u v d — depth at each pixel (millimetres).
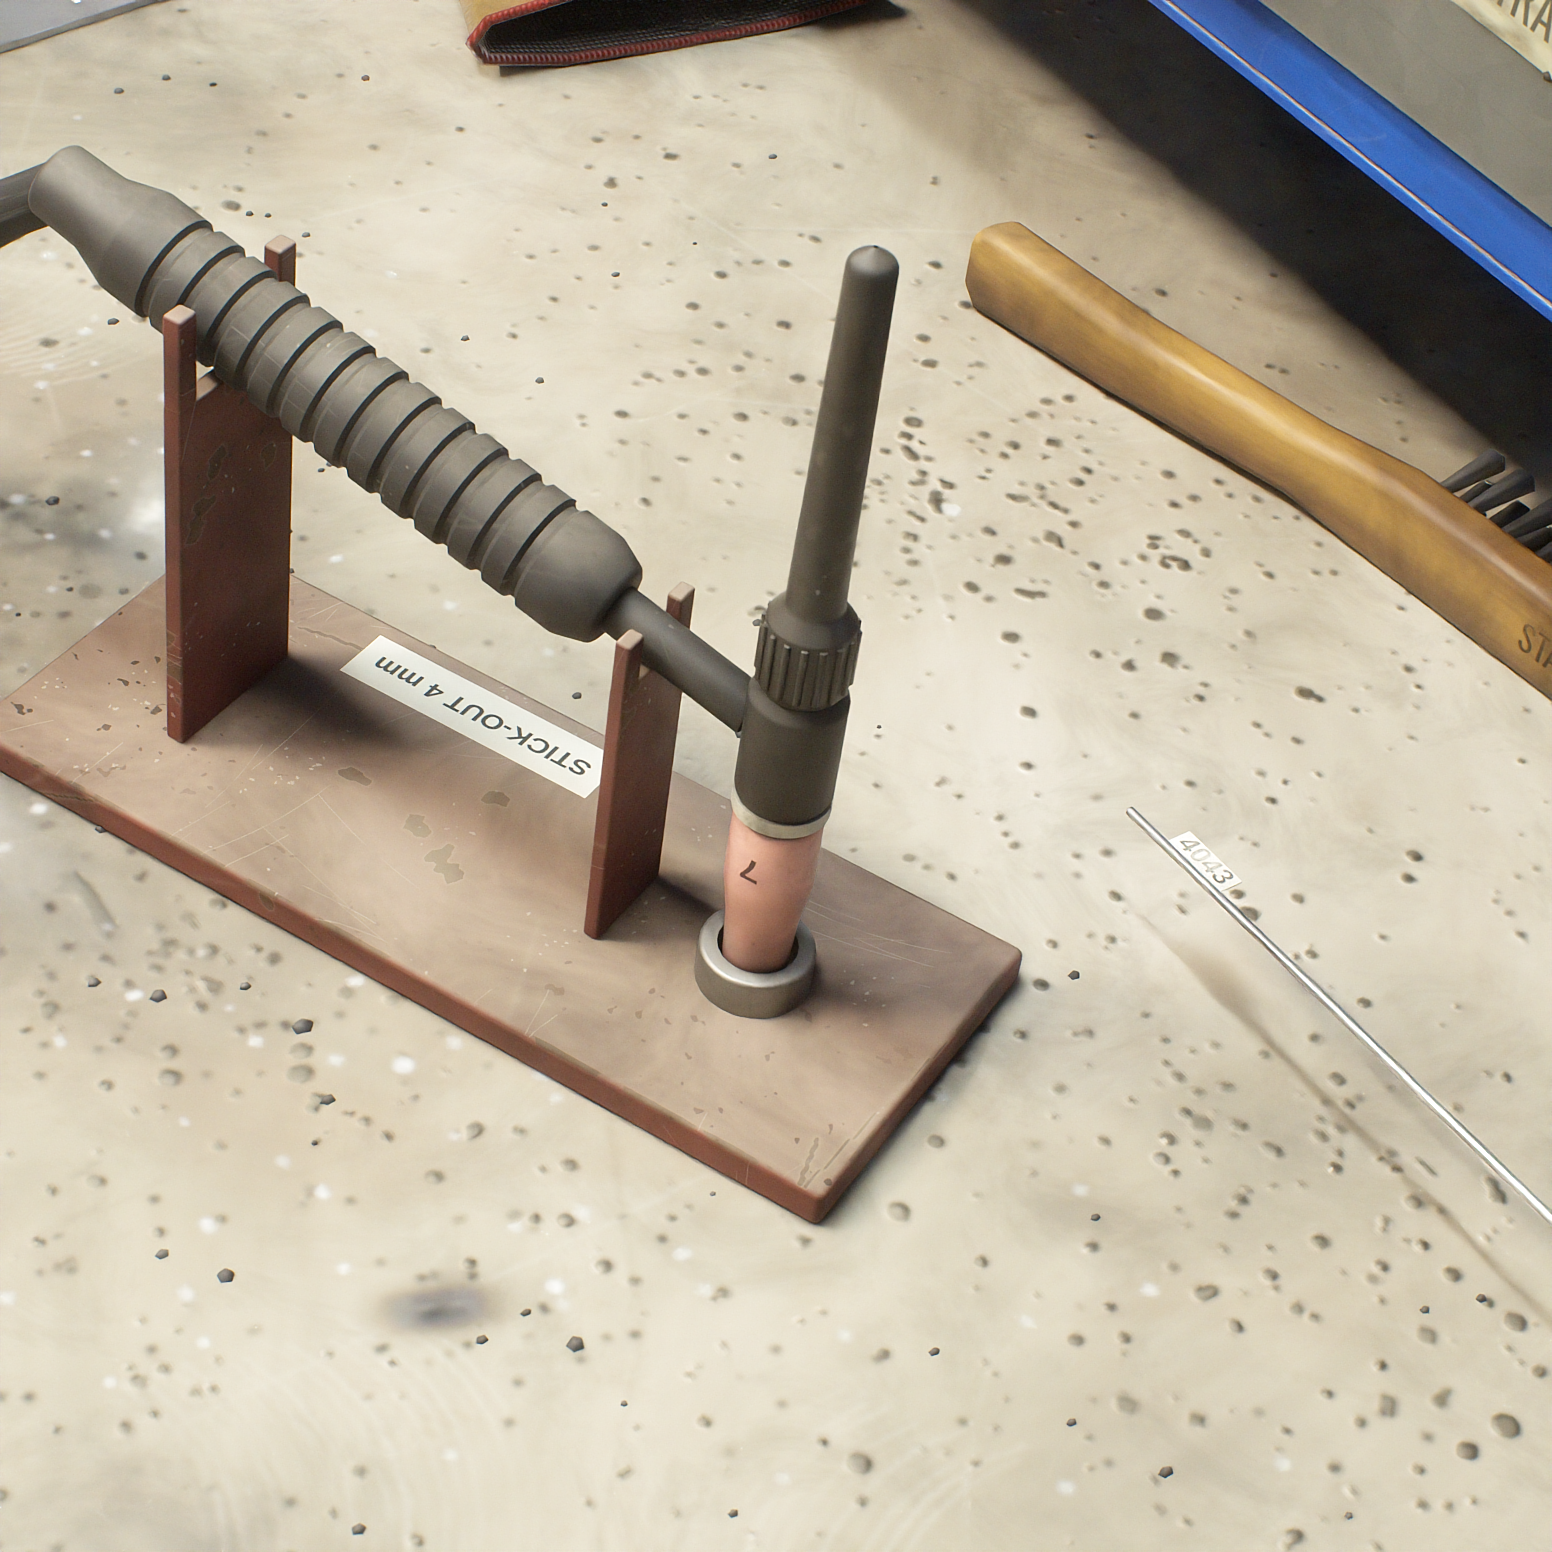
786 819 685
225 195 943
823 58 1034
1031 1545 644
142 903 740
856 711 814
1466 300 978
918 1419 663
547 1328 668
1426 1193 722
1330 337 955
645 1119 705
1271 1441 669
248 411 723
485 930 732
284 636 783
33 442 853
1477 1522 660
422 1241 680
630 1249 685
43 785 757
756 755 677
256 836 745
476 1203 689
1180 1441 666
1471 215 730
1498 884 796
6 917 732
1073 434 907
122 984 722
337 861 742
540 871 748
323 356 689
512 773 770
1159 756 815
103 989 720
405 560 836
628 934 737
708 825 765
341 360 689
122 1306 660
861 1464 653
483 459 686
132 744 762
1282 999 760
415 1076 712
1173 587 864
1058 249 972
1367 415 930
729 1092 706
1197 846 741
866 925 747
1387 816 809
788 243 958
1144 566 869
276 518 755
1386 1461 668
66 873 743
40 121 959
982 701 822
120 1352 652
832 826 784
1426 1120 737
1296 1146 727
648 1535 636
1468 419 934
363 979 731
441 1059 717
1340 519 879
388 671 790
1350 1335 691
